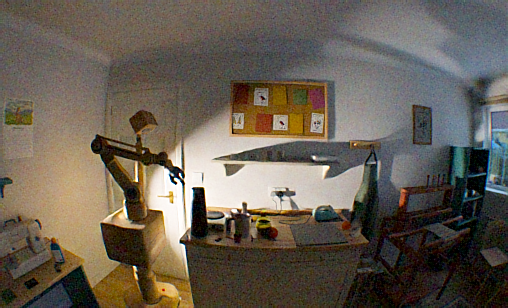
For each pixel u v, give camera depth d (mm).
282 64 1615
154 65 1689
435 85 1499
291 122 1616
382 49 1396
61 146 1171
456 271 1123
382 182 1594
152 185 1741
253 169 1667
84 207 1414
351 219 1612
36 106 864
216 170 1688
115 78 1724
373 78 1561
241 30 1393
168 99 1694
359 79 1573
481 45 638
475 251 1047
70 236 1158
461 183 1282
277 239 1191
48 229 920
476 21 466
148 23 1167
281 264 1135
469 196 1278
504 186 894
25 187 756
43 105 937
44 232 868
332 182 1628
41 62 827
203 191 1185
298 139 1633
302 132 1613
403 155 1568
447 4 524
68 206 1206
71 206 1243
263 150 1655
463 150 1288
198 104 1675
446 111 1499
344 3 911
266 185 1665
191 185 1709
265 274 1145
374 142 1572
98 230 1563
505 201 775
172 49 1644
